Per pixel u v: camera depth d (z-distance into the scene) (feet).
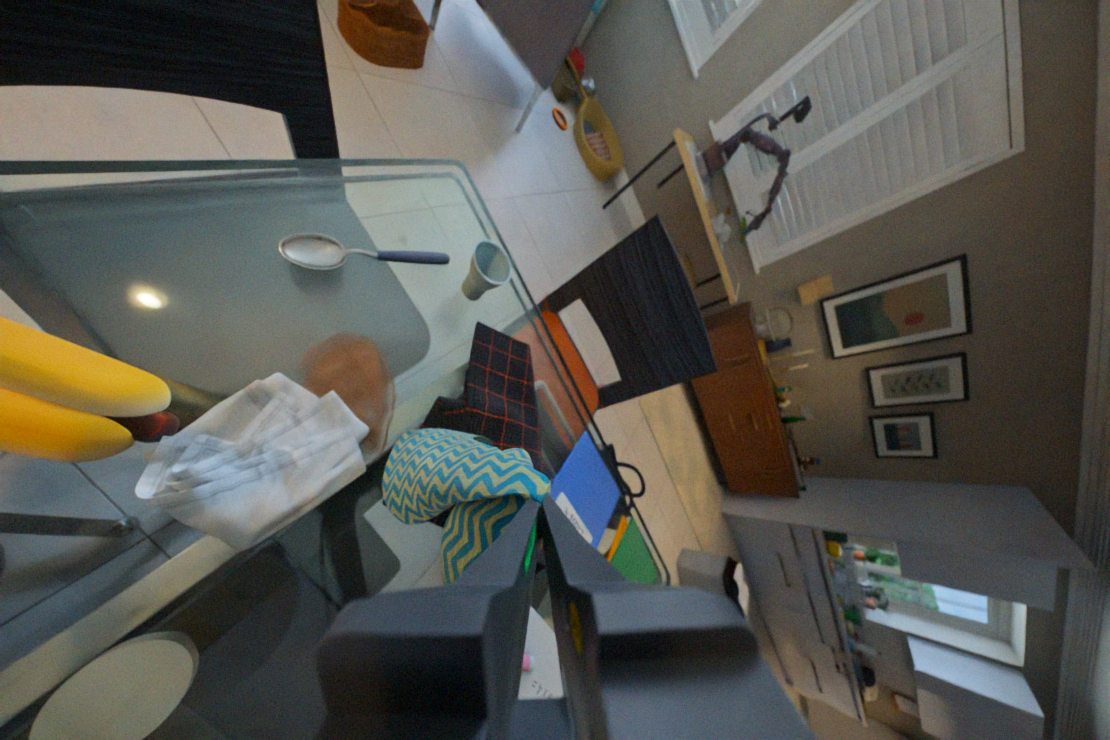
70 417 0.443
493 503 0.438
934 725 9.258
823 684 11.008
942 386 5.916
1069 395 4.875
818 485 8.600
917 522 6.445
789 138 5.728
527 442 1.227
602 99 7.578
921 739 11.208
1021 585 5.900
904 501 6.933
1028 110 3.916
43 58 0.775
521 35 4.174
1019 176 4.215
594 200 7.270
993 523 5.667
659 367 2.706
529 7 3.888
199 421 0.595
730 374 7.795
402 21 3.605
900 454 7.024
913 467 7.020
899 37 4.350
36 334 0.443
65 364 0.446
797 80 5.267
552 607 0.274
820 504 8.111
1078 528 5.540
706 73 6.023
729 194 6.859
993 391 5.490
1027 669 7.420
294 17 1.033
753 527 9.398
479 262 1.132
